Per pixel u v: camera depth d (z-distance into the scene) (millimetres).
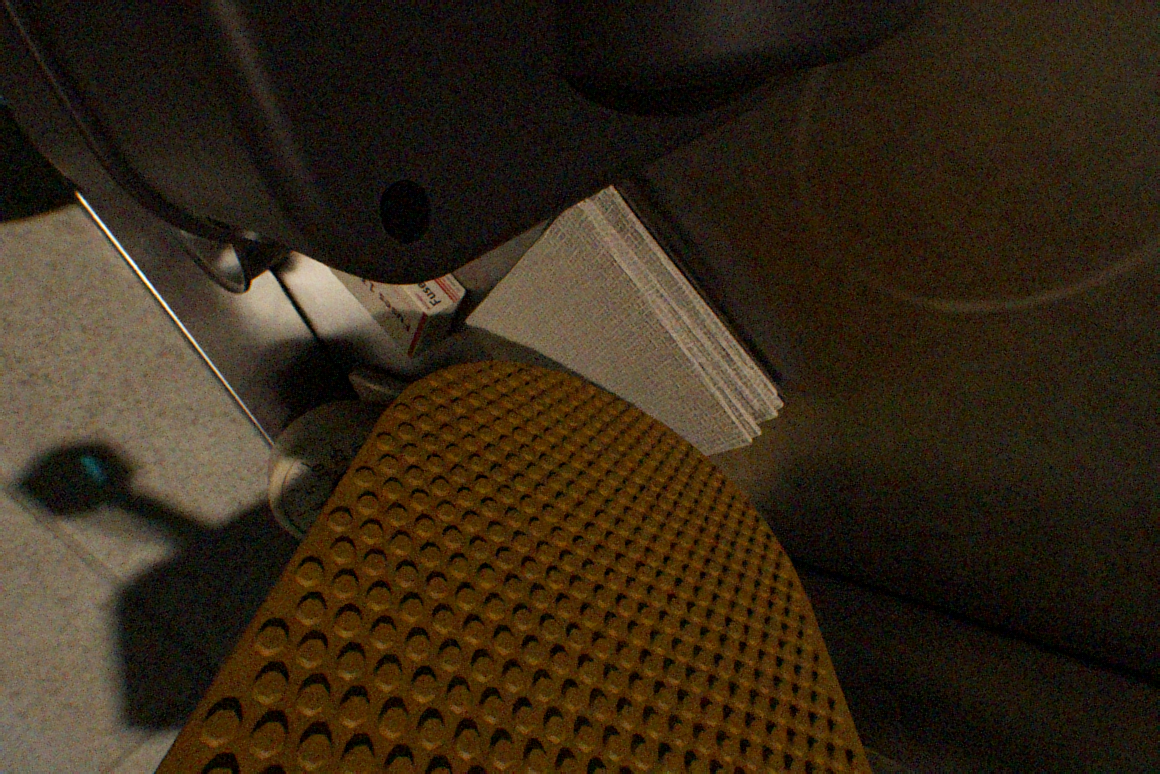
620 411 131
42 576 267
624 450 118
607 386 155
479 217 52
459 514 80
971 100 87
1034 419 109
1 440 253
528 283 150
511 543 81
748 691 85
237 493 325
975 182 93
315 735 50
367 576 65
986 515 127
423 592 68
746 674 86
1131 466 103
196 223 62
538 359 169
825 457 147
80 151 56
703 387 133
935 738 123
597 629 78
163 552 301
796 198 112
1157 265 85
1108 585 119
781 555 120
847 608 157
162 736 308
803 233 116
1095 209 85
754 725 79
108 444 280
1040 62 80
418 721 57
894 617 151
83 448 274
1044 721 121
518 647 69
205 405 310
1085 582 122
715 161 118
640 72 51
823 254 115
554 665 70
